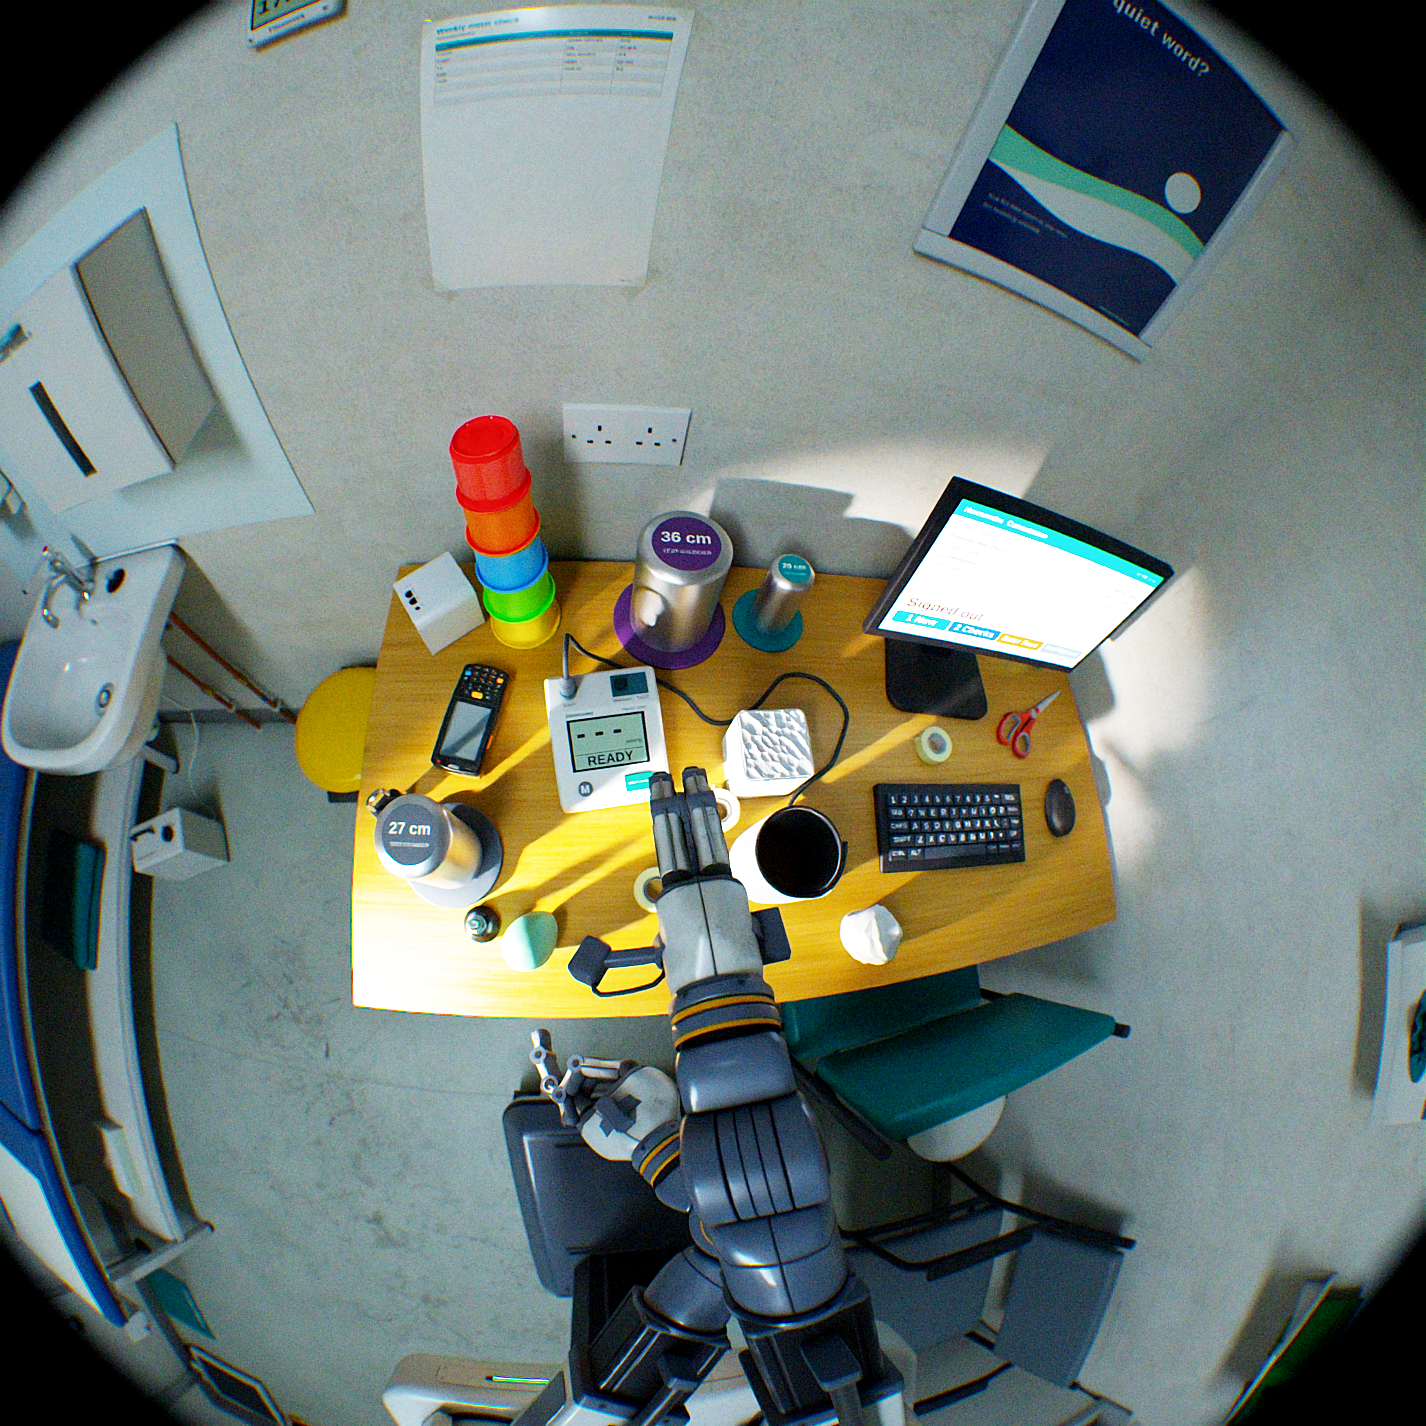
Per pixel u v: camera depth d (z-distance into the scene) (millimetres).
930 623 665
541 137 249
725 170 301
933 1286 668
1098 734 861
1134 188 223
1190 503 603
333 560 733
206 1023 944
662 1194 304
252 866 1151
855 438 625
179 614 750
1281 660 471
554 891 635
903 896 710
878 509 758
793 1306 163
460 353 455
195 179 134
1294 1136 273
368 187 245
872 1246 688
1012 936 715
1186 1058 546
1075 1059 803
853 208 334
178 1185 660
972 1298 652
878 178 300
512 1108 942
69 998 638
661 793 345
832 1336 154
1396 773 272
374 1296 734
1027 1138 867
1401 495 212
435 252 335
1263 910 475
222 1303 467
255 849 1169
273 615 835
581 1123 368
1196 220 220
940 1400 398
